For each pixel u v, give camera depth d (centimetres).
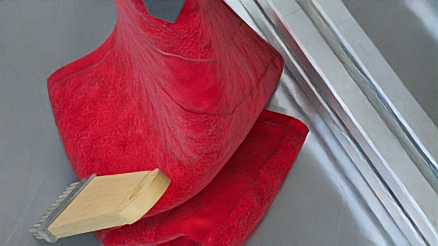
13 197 49.6
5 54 53.6
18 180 50.1
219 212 46.4
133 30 40.3
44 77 53.0
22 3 55.2
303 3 52.0
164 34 38.2
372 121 48.0
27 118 51.8
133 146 47.2
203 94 40.5
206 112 41.3
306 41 50.1
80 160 48.1
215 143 42.6
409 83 53.7
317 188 50.5
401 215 48.4
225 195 47.2
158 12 37.0
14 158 50.7
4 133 51.3
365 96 48.7
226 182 48.0
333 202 50.2
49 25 54.6
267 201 47.9
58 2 55.3
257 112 48.1
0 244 48.4
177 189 44.5
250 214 47.1
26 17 54.8
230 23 50.3
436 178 47.4
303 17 50.7
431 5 56.2
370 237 49.3
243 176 48.3
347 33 50.4
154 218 47.2
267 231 49.3
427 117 48.2
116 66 49.4
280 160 49.2
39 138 51.3
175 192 44.6
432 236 45.8
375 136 47.6
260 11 53.6
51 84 51.3
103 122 48.5
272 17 51.8
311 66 49.9
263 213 48.0
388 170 46.9
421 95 53.4
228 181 48.0
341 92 48.7
